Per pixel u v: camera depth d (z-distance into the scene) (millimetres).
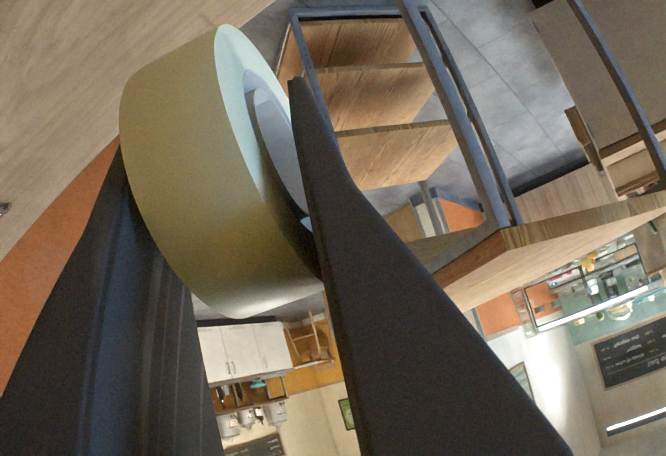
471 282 969
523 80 2374
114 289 67
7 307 985
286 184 112
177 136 73
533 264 1018
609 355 5618
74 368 58
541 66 2271
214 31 82
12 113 256
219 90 73
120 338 67
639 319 5459
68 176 348
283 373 6743
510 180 3995
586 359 5801
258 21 1512
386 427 51
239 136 73
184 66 77
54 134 293
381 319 59
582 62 1538
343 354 57
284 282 84
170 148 74
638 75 1425
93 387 57
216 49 78
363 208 68
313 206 70
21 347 978
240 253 78
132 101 78
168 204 75
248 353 6279
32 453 51
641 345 5397
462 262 851
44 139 294
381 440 50
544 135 3205
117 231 71
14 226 390
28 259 1078
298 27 1471
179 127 73
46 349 60
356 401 54
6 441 52
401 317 59
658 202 859
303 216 96
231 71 82
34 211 379
